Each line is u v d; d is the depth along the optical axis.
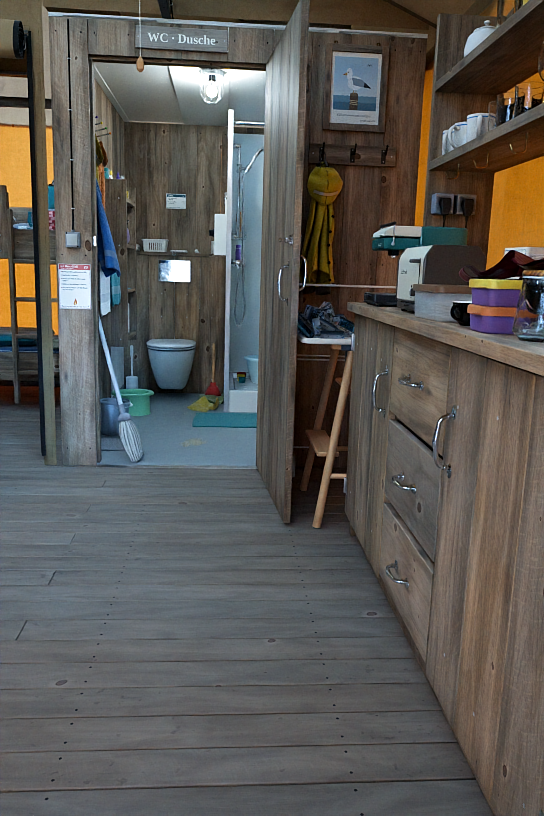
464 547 1.362
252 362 5.361
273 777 1.389
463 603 1.363
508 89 2.315
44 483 3.196
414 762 1.444
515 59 1.994
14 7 3.042
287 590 2.204
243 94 4.404
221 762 1.427
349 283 3.424
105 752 1.445
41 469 3.413
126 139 5.330
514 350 1.078
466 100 2.386
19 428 4.240
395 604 1.885
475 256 1.789
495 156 2.101
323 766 1.424
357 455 2.440
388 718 1.585
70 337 3.376
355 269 3.413
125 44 3.136
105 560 2.384
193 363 5.530
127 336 4.339
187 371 5.142
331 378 3.055
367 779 1.392
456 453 1.417
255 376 5.386
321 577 2.305
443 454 1.512
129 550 2.475
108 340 4.335
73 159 3.216
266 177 3.179
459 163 2.252
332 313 2.770
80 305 3.346
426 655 1.606
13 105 5.269
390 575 1.800
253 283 5.613
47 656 1.792
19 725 1.522
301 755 1.455
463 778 1.406
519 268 1.408
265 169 3.210
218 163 5.414
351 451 2.553
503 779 1.161
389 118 3.284
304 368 3.492
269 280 3.095
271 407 3.044
